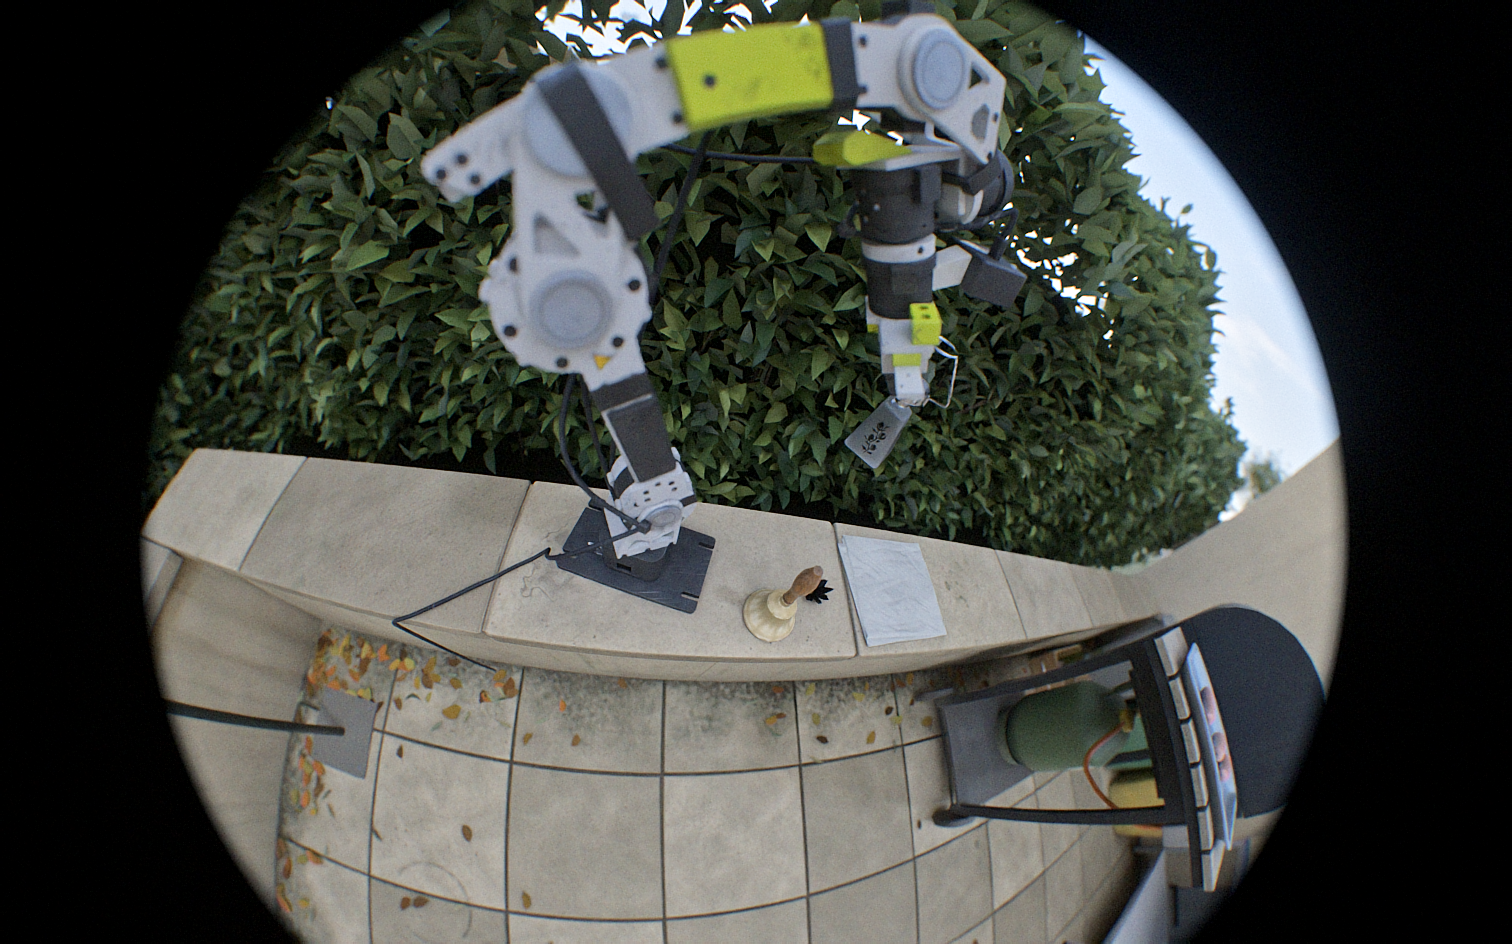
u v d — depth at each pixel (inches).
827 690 39.09
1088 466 29.75
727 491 30.65
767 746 33.51
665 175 11.50
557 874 20.31
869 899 25.30
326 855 10.64
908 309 8.48
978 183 4.86
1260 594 23.94
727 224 15.54
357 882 11.04
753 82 2.64
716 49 2.05
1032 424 24.28
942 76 2.47
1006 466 32.09
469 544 15.34
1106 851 31.65
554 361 6.13
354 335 12.36
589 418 10.92
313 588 10.27
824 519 48.01
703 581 18.22
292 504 11.33
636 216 4.11
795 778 32.21
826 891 25.38
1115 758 24.34
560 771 26.08
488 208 10.58
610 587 16.91
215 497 7.88
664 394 22.71
